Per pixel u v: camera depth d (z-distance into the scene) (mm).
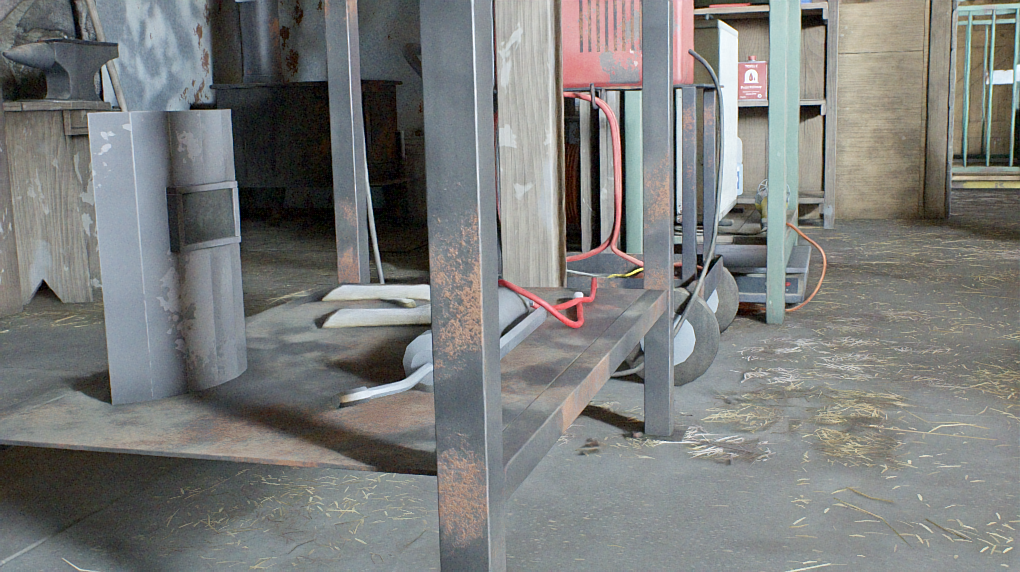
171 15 4741
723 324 2341
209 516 1412
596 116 2575
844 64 4561
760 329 2476
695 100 1943
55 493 1520
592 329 1377
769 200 2480
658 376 1681
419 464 873
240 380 1164
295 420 1007
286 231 4720
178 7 4790
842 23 4538
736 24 4645
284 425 992
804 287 2786
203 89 4990
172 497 1492
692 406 1867
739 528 1330
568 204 2775
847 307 2706
